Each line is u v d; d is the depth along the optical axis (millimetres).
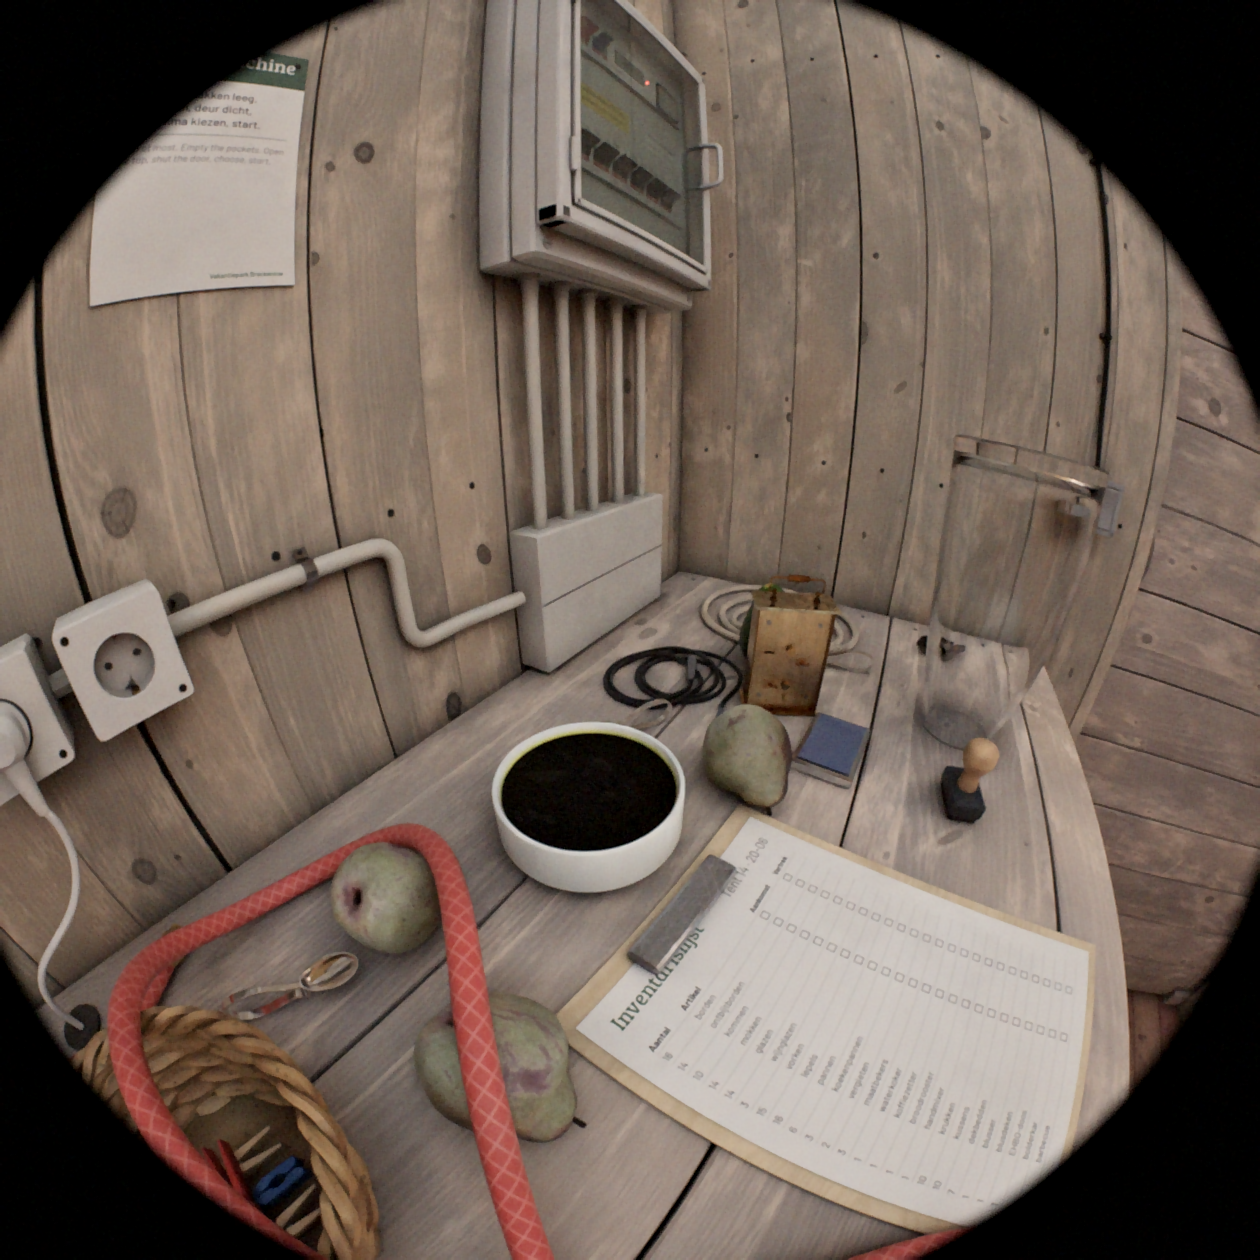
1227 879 453
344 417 322
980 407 525
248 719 312
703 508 838
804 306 599
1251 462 303
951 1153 125
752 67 420
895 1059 185
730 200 570
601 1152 161
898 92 344
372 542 362
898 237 477
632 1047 212
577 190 313
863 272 530
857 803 376
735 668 575
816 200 507
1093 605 521
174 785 281
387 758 444
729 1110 176
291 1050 189
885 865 315
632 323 600
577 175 305
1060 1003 179
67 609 181
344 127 209
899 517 660
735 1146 158
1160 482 395
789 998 232
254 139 163
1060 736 423
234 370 238
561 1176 149
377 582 392
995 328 464
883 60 319
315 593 344
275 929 262
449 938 195
